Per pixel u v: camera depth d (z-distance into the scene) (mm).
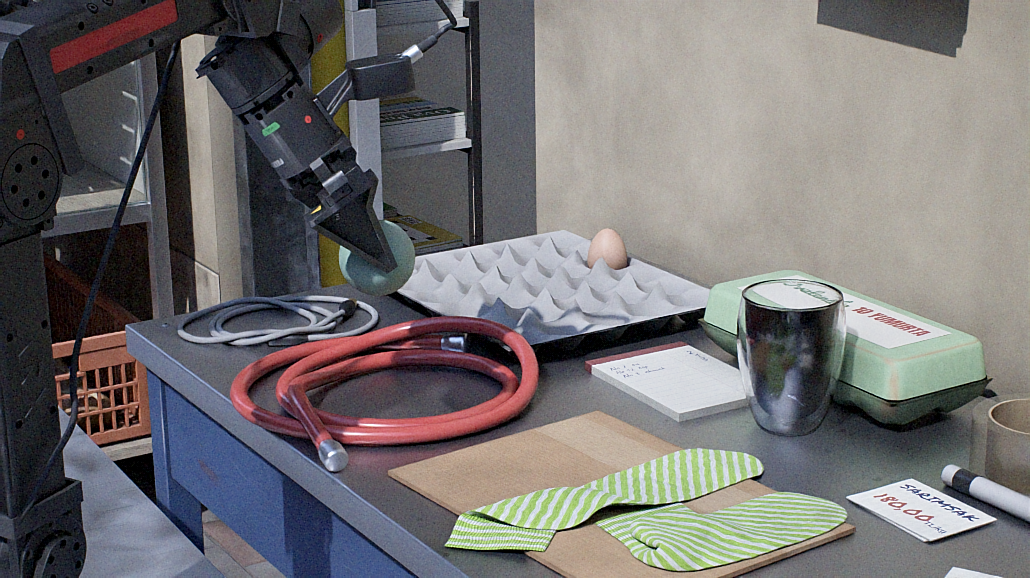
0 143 1168
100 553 1530
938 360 1544
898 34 1676
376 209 3264
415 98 3555
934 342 1562
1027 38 1548
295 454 1535
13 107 1173
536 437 1542
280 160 1420
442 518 1405
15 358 1228
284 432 1556
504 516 1371
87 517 1597
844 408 1610
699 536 1332
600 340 1785
